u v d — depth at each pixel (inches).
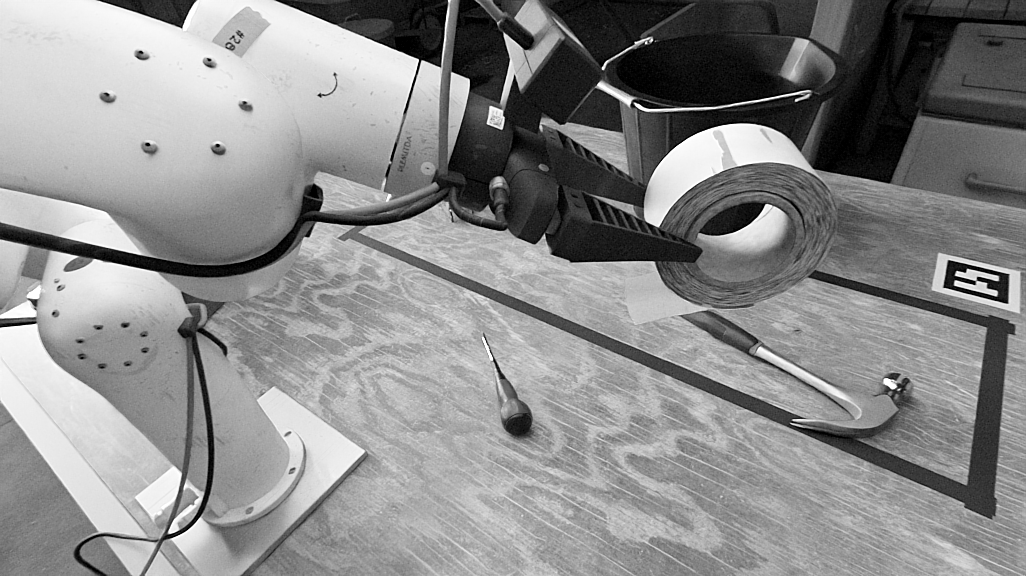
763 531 20.43
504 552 20.77
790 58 32.95
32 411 29.15
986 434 22.57
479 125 10.94
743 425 24.05
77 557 23.05
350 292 34.31
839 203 36.61
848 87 82.08
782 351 27.11
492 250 36.34
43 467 65.62
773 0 107.58
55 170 6.23
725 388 25.69
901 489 21.15
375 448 25.02
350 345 30.54
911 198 36.24
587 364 27.71
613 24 190.83
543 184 10.58
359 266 36.42
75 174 6.29
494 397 26.65
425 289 33.80
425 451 24.63
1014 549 19.11
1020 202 62.83
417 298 33.19
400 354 29.59
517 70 9.93
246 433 21.13
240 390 20.88
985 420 23.07
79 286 15.48
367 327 31.57
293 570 21.03
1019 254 30.93
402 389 27.63
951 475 21.38
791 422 23.92
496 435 24.92
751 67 34.67
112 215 7.15
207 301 33.35
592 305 31.14
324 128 10.03
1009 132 59.79
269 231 8.36
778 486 21.73
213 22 9.20
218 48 7.44
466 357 28.93
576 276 33.32
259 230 8.04
